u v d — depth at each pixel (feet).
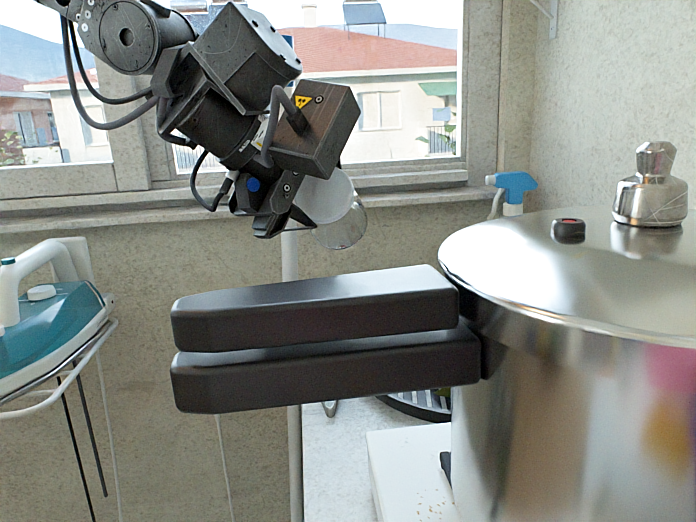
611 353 0.661
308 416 2.038
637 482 0.722
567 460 0.775
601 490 0.754
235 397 0.830
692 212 1.018
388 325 0.827
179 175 2.935
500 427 0.869
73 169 2.745
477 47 2.888
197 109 1.339
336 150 1.234
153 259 2.941
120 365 3.110
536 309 0.725
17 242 2.830
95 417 3.193
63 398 2.596
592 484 0.759
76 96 1.550
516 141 2.972
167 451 3.320
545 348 0.722
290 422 2.496
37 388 3.095
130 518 3.440
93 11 1.350
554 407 0.767
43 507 3.342
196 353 0.866
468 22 2.864
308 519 1.524
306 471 1.727
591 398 0.723
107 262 2.917
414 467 1.430
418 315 0.828
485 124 3.021
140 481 3.364
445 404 2.071
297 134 1.198
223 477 3.425
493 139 3.053
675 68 1.817
